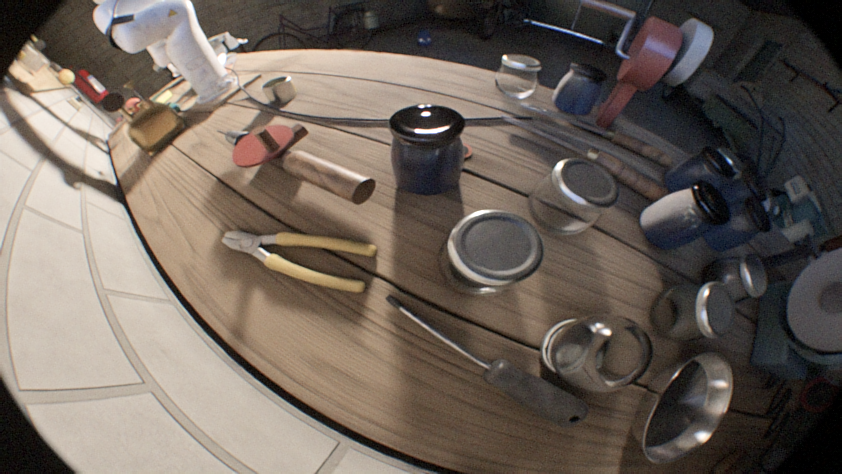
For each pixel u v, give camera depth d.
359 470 0.105
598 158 0.253
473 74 0.384
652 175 0.272
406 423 0.153
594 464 0.112
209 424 0.081
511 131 0.301
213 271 0.216
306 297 0.206
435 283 0.212
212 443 0.066
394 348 0.186
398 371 0.176
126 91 0.901
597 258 0.218
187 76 0.306
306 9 1.680
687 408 0.117
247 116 0.347
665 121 1.757
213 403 0.103
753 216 0.141
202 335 0.181
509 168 0.270
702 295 0.126
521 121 0.291
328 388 0.167
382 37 2.651
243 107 0.368
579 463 0.116
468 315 0.198
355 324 0.195
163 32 0.175
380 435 0.146
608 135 0.285
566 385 0.163
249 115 0.348
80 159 0.205
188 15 0.182
